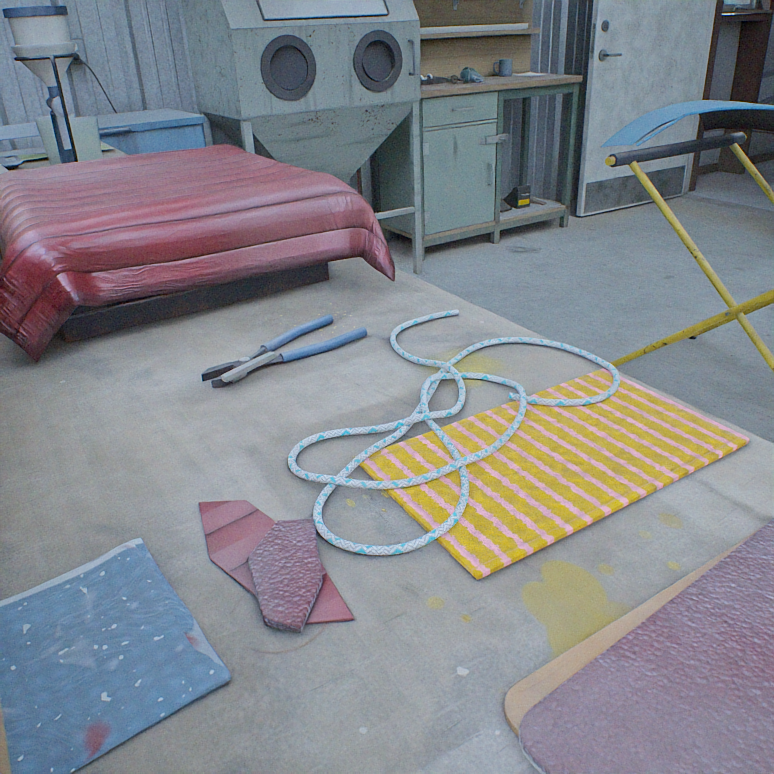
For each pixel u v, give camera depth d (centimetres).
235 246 87.6
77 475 60.7
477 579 47.3
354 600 46.3
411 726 37.7
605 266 364.7
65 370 79.9
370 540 51.6
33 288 75.9
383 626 44.2
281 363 79.2
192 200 85.0
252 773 35.6
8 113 295.4
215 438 65.3
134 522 54.5
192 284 86.1
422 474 57.9
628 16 406.2
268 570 47.7
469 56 398.7
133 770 36.0
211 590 47.6
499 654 41.8
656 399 67.4
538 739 35.3
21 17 123.3
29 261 74.7
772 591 43.6
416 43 312.6
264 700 39.6
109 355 83.1
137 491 58.2
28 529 54.2
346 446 63.2
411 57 314.0
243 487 58.2
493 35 401.8
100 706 38.9
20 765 35.8
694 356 266.4
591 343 280.5
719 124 246.3
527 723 36.2
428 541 50.0
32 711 38.8
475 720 37.9
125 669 41.3
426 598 46.2
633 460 58.5
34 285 75.8
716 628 41.2
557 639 42.5
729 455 59.4
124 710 38.4
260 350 80.3
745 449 60.1
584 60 453.7
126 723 37.8
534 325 299.0
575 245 399.7
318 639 43.4
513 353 79.1
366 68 303.4
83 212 83.7
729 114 239.1
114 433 66.8
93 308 87.7
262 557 48.9
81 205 87.9
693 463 57.6
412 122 329.3
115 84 313.4
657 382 249.0
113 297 81.1
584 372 74.2
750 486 55.4
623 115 434.8
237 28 269.5
